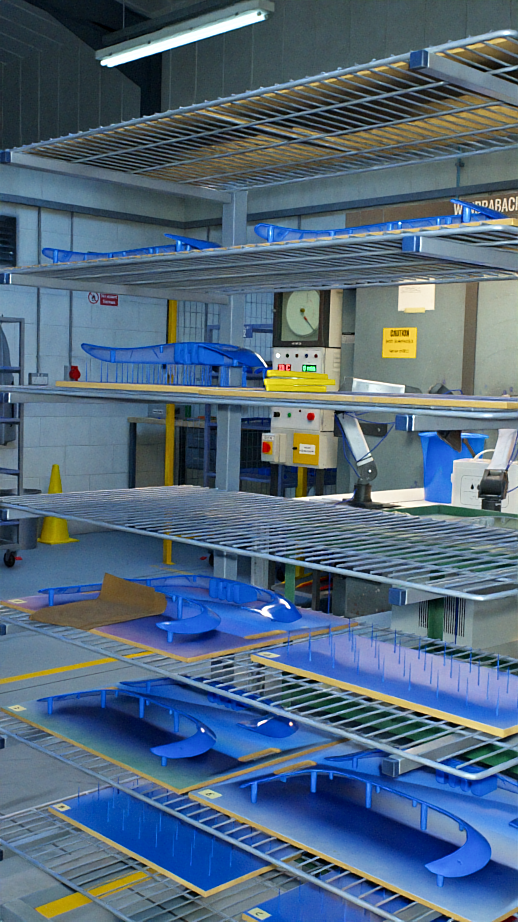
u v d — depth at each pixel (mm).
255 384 8302
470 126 1771
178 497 2264
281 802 1775
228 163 2131
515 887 1503
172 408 7044
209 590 2282
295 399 1579
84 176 2142
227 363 2150
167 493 2360
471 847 1552
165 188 2279
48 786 3247
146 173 2252
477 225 1359
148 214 8571
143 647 1884
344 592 5588
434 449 4249
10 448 7867
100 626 2009
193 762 1947
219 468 2470
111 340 8416
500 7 6786
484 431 4839
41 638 5038
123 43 6964
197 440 7927
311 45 7930
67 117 10156
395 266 1806
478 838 1583
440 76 1374
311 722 1531
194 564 7127
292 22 8057
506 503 3771
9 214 7712
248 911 1862
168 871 2005
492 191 6705
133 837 2145
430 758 1454
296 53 8039
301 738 2093
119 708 2248
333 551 1616
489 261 1460
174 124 1802
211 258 1762
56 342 8069
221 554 2476
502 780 1838
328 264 1826
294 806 1761
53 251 2118
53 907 2519
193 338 8802
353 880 1989
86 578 6536
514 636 4253
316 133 1868
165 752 1910
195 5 6512
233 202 2406
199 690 2392
